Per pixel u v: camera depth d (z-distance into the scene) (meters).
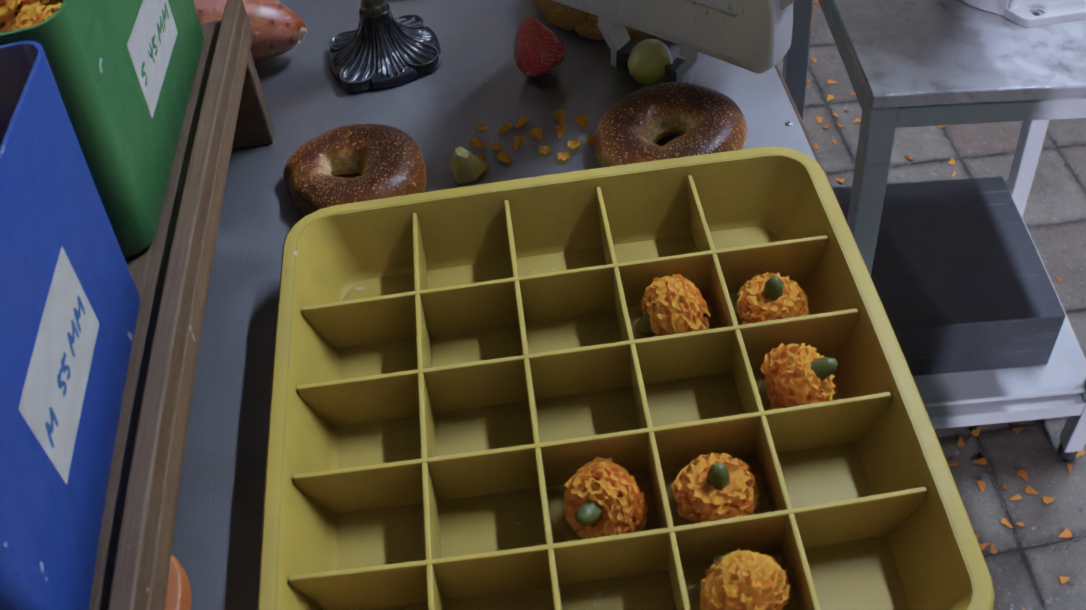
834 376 0.579
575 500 0.533
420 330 0.609
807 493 0.555
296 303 0.630
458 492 0.570
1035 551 1.388
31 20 0.584
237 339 0.675
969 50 1.050
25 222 0.415
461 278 0.687
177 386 0.512
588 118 0.788
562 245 0.693
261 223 0.748
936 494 0.499
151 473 0.463
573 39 0.860
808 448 0.571
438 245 0.690
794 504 0.551
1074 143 1.934
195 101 0.678
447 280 0.687
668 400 0.606
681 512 0.546
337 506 0.570
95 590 0.442
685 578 0.530
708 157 0.676
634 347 0.585
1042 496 1.444
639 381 0.568
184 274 0.547
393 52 0.842
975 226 1.461
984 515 1.437
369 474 0.551
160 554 0.457
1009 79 1.012
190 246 0.562
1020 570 1.373
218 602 0.549
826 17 1.174
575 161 0.756
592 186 0.676
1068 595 1.338
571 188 0.676
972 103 1.019
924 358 1.395
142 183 0.571
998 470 1.482
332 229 0.680
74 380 0.448
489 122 0.797
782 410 0.545
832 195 0.642
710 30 0.727
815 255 0.634
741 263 0.633
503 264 0.692
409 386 0.595
